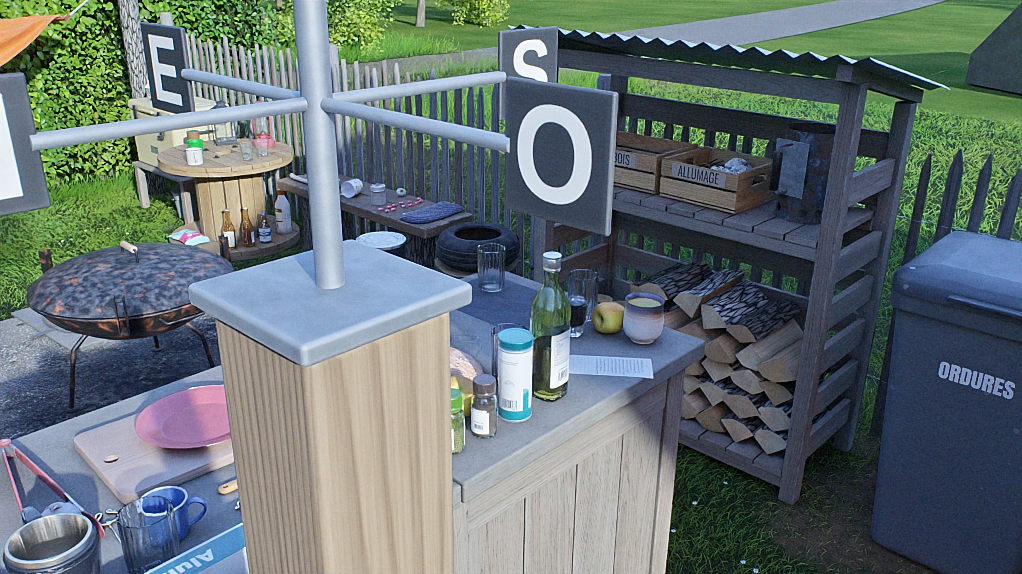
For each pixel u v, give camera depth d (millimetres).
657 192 2783
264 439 291
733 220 2528
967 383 2103
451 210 3976
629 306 1706
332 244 281
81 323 2847
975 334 2049
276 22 12911
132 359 3492
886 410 2291
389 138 4398
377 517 296
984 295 1995
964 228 5313
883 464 2345
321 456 270
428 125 232
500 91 326
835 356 2615
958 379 2116
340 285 288
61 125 5690
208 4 6159
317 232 280
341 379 267
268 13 6564
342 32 13848
